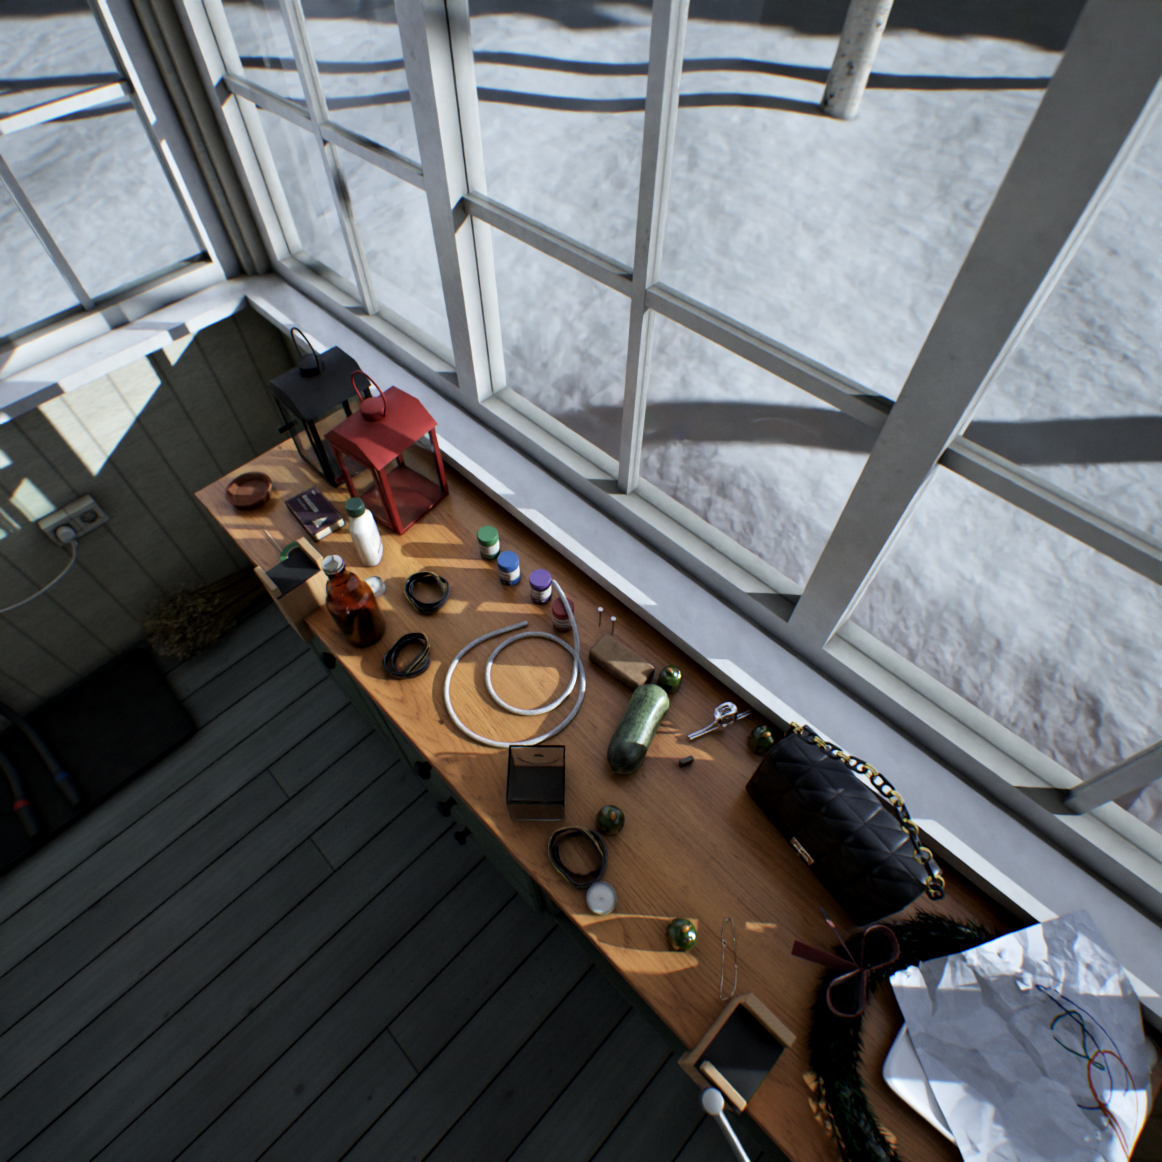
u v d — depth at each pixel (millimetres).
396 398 1096
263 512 1229
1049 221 462
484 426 1280
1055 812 800
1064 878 799
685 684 1016
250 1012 1448
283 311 1519
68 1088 1365
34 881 1607
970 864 810
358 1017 1441
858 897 766
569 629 1068
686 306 785
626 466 1062
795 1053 744
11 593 1637
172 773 1765
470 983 1479
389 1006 1453
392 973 1491
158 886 1600
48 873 1618
